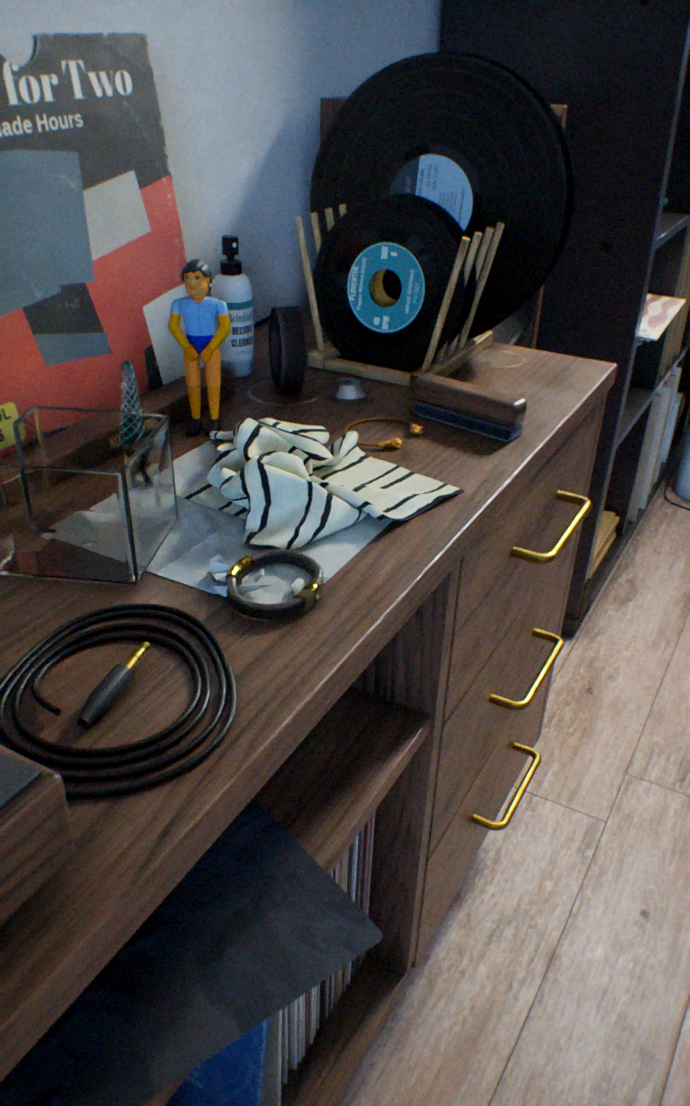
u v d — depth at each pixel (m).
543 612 1.053
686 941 1.193
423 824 0.825
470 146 0.929
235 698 0.487
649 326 1.578
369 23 1.254
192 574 0.602
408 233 0.901
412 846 0.845
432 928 0.990
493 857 1.315
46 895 0.379
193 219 1.041
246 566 0.593
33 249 0.707
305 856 0.625
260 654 0.528
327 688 0.511
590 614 1.873
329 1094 0.829
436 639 0.717
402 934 0.915
